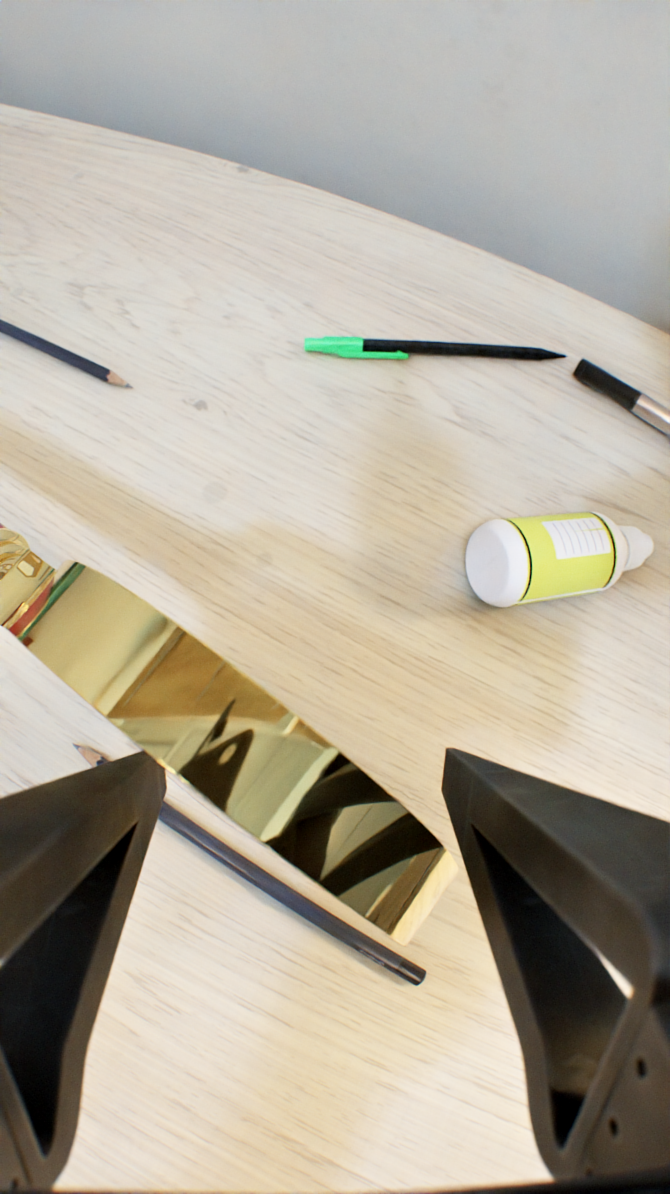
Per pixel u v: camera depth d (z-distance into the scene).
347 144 0.481
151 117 0.532
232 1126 0.255
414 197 0.496
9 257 0.437
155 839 0.303
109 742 0.318
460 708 0.331
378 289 0.431
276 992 0.279
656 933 0.066
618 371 0.415
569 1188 0.051
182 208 0.457
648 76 0.340
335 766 0.114
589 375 0.399
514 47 0.363
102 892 0.110
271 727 0.112
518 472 0.383
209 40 0.446
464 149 0.442
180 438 0.383
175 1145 0.250
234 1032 0.271
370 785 0.116
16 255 0.438
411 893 0.125
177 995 0.276
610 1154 0.069
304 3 0.393
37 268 0.433
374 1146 0.253
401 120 0.444
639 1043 0.066
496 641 0.345
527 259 0.496
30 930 0.079
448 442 0.388
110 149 0.486
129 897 0.118
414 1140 0.255
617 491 0.381
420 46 0.389
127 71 0.498
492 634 0.346
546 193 0.441
